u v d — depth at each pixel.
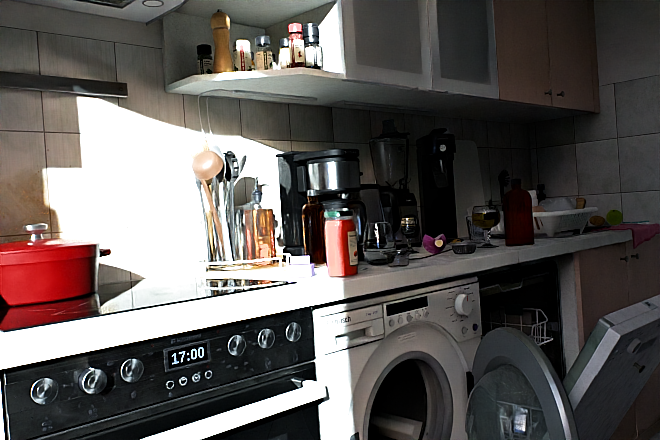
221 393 1.167
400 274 1.497
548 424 1.303
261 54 1.749
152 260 1.748
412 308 1.539
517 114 2.780
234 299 1.181
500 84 2.344
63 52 1.602
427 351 1.611
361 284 1.405
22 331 0.973
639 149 2.815
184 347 1.117
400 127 2.501
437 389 1.717
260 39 1.751
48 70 1.575
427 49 2.049
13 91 1.517
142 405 1.060
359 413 1.433
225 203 1.792
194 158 1.658
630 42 2.823
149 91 1.762
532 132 3.178
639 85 2.800
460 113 2.627
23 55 1.535
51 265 1.294
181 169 1.821
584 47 2.843
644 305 1.706
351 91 1.971
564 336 2.228
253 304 1.201
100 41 1.670
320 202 1.855
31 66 1.547
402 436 1.805
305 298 1.291
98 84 1.647
